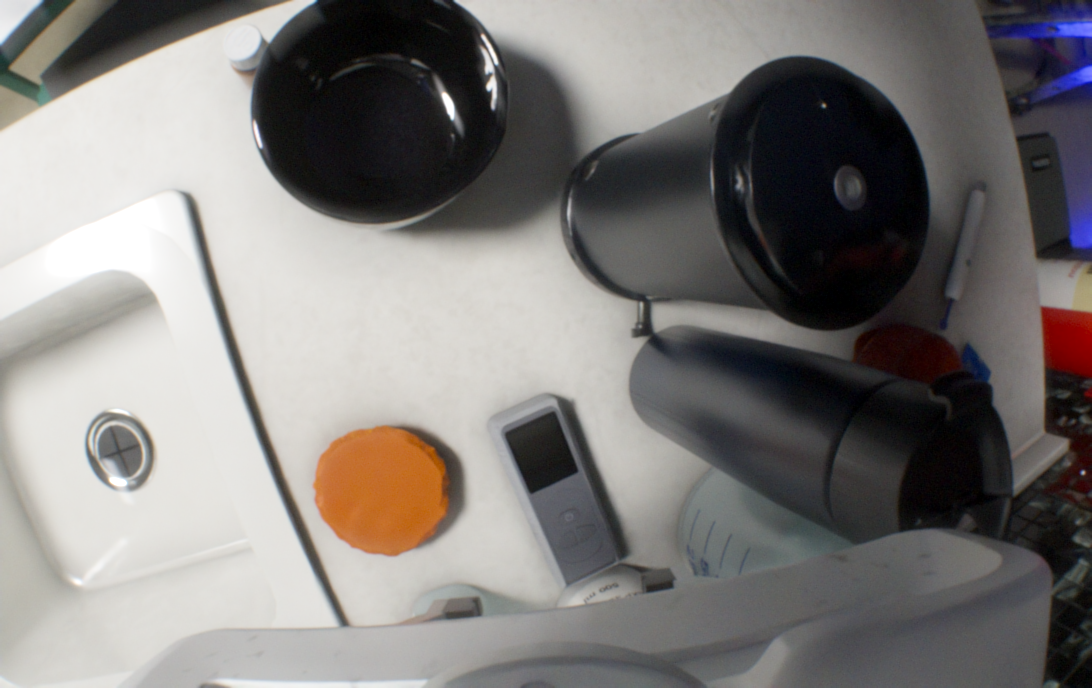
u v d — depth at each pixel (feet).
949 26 1.424
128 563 1.577
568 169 1.234
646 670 0.265
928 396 0.623
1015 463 1.669
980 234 1.536
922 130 1.434
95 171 1.006
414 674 0.362
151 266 1.034
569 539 1.268
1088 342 1.713
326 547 1.229
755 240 0.648
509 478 1.263
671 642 0.359
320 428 1.195
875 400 0.678
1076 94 5.423
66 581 1.515
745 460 0.885
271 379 1.159
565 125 1.219
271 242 1.122
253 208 1.104
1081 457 1.578
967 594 0.245
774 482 0.821
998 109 1.509
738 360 0.980
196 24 2.493
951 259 1.514
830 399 0.743
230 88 1.054
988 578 0.256
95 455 1.514
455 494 1.276
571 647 0.278
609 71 1.222
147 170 1.037
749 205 0.630
